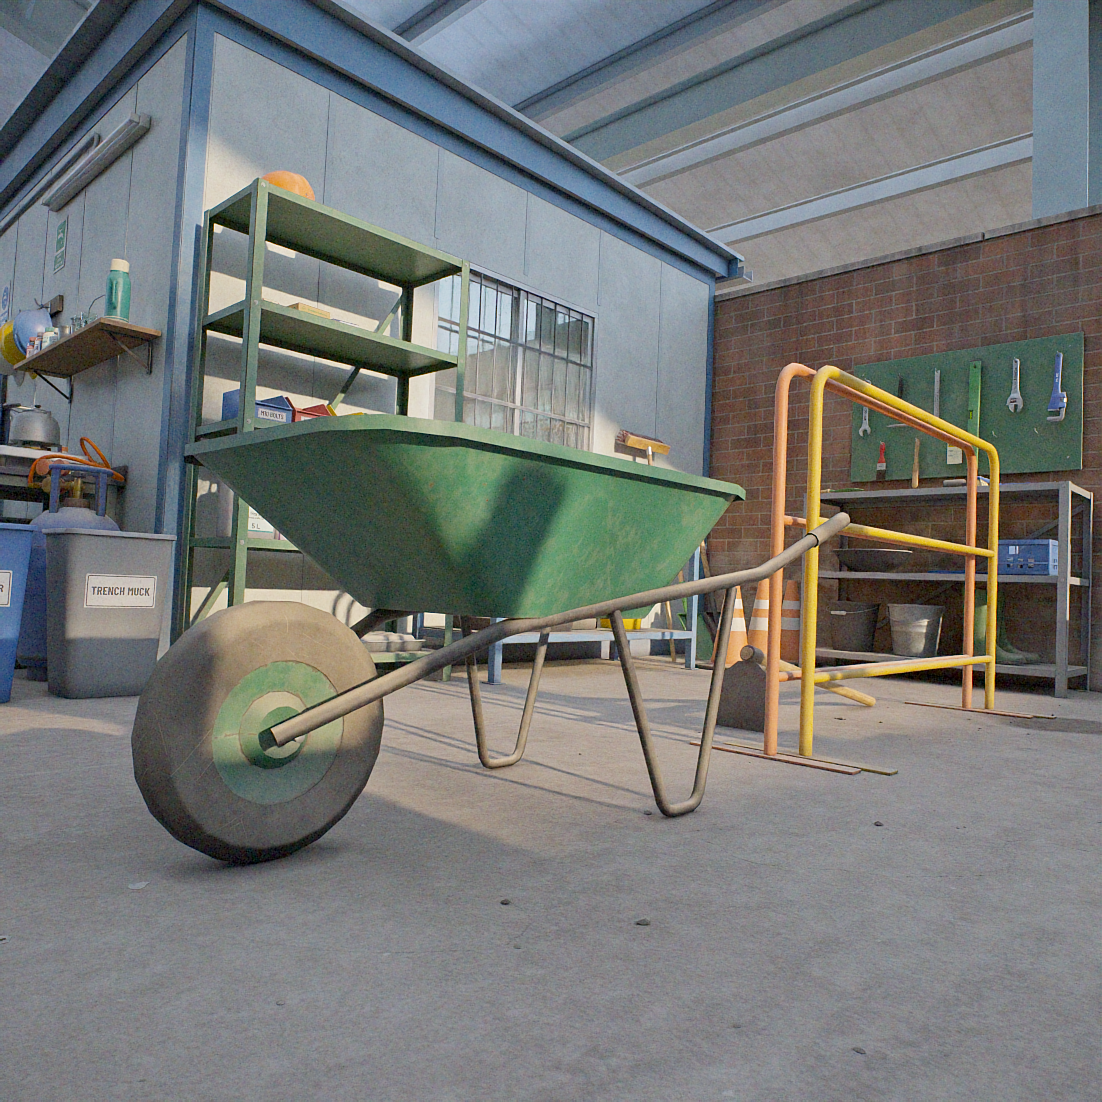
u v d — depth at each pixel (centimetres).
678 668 445.4
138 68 357.8
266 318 306.6
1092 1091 69.7
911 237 889.9
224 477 135.6
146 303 335.2
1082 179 464.9
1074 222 427.8
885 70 691.6
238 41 329.7
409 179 390.9
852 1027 79.2
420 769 181.2
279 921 98.2
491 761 183.1
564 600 135.6
